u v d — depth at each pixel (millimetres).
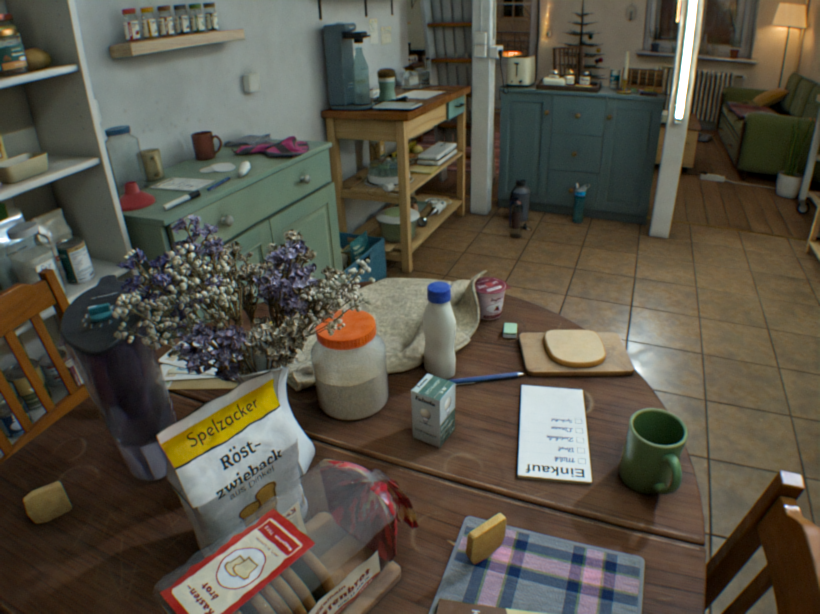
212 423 575
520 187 3547
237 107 2185
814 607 436
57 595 589
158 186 1652
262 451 605
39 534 670
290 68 2461
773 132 4071
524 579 610
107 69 1586
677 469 648
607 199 3556
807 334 2317
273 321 636
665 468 682
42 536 667
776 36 5491
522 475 752
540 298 2720
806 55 5197
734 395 1984
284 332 564
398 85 3521
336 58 2612
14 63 1083
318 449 822
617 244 3275
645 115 3210
